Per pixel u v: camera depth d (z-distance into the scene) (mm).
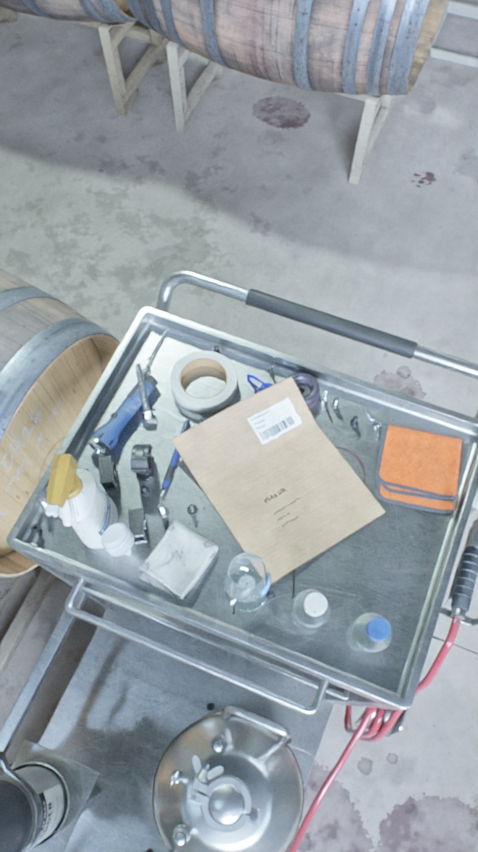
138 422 1035
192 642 1596
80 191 2443
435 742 1686
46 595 1839
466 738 1689
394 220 2384
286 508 970
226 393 1029
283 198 2427
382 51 1833
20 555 1404
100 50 2758
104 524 894
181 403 1036
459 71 2703
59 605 1828
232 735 1044
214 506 973
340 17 1776
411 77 2164
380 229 2367
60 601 1833
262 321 2208
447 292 2255
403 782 1649
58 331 1166
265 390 993
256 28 1873
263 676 1564
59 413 1355
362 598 923
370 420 1026
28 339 1122
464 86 2667
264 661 1238
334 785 1646
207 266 2302
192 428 993
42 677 1263
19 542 928
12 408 1059
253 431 1005
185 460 986
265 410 1005
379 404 1047
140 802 1458
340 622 910
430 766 1663
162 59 2727
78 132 2565
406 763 1666
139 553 950
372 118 2164
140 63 2594
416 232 2362
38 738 1691
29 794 1016
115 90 2489
